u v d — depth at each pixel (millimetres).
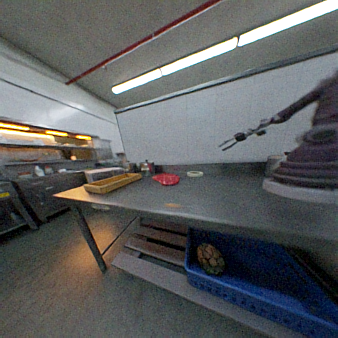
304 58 448
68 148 1647
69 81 1768
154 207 281
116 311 468
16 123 1149
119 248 796
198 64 1767
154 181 573
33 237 979
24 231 1077
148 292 526
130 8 1052
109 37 1289
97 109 2428
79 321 446
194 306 467
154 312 457
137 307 476
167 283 506
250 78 530
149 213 271
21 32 1183
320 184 245
